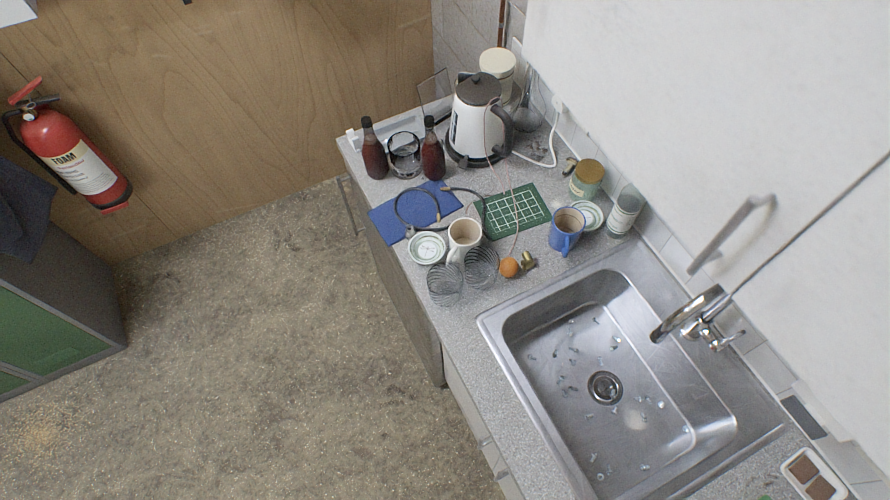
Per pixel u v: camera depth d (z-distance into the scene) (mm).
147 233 2269
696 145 626
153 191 2104
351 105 2242
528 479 1051
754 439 1086
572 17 743
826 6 429
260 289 2254
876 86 420
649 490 1069
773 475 1054
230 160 2165
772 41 484
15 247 1496
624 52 674
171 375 2068
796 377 1049
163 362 2095
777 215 561
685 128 631
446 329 1212
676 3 566
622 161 778
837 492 1034
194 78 1803
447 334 1206
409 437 1946
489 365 1169
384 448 1927
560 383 1317
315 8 1810
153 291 2252
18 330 1739
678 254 1232
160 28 1620
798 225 542
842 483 1033
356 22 1932
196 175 2143
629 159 760
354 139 1443
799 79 475
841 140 464
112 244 2224
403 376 2061
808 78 467
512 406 1124
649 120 684
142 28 1595
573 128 1427
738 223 560
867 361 535
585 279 1284
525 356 1353
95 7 1491
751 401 1125
